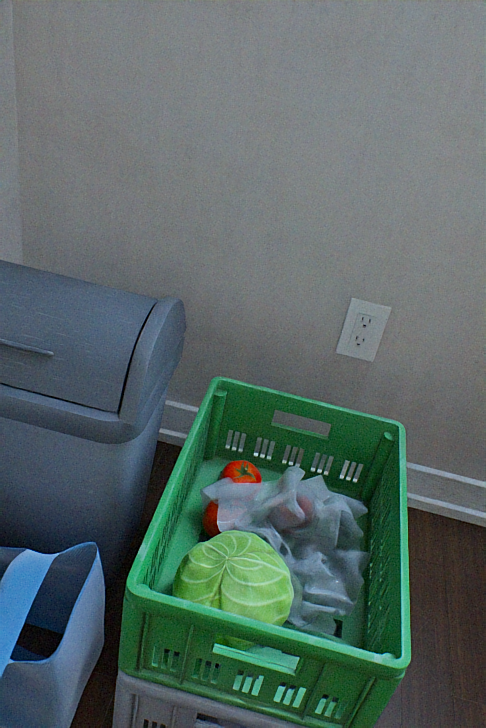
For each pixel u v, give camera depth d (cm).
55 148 103.3
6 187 104.4
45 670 68.9
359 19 84.8
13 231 110.5
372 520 95.5
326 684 67.0
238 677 74.7
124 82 95.3
